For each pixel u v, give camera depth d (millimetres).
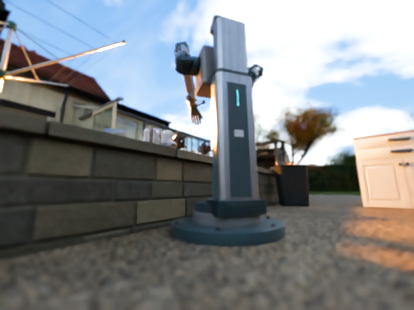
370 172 2180
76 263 558
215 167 886
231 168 861
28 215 665
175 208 1207
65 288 415
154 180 1116
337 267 513
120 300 368
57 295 387
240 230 758
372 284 421
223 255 615
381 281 434
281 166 2460
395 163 2062
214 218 840
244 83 975
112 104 3661
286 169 2447
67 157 780
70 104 4945
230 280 445
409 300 359
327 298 368
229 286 417
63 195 755
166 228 1058
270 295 380
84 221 797
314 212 1722
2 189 626
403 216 1430
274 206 2362
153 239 823
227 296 378
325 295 379
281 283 429
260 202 860
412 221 1212
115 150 945
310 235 870
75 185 792
